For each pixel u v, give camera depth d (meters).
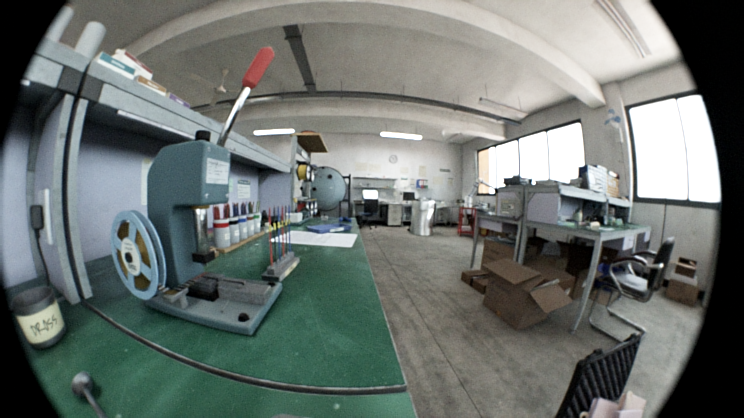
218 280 0.241
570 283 1.165
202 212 0.223
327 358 0.166
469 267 2.473
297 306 0.263
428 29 1.437
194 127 0.399
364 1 1.155
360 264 0.462
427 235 4.851
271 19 1.284
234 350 0.154
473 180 6.031
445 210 6.620
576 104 2.033
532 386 0.544
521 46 1.258
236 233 0.544
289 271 0.386
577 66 1.281
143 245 0.153
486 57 2.012
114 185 0.302
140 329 0.127
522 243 1.504
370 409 0.107
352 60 2.586
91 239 0.225
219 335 0.170
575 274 1.189
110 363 0.063
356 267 0.441
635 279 0.544
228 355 0.145
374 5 1.195
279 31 1.803
